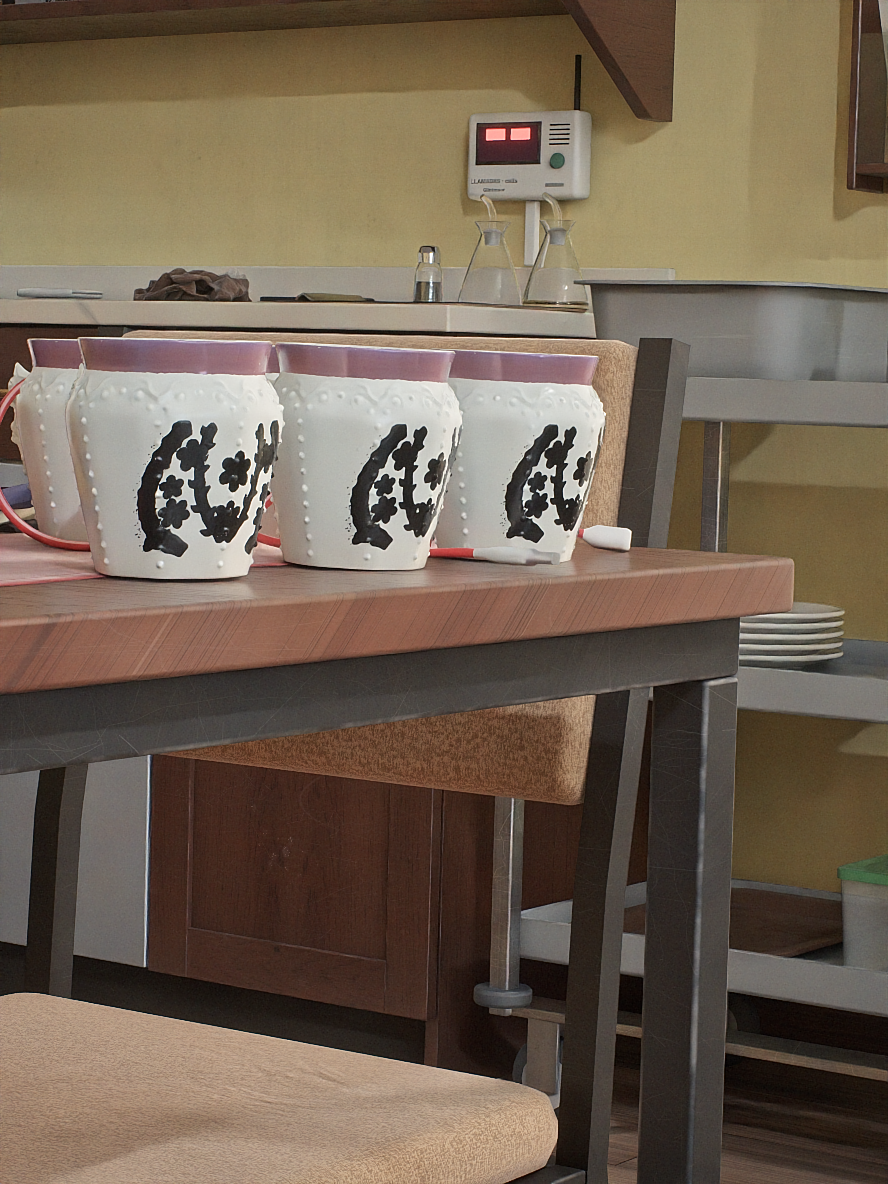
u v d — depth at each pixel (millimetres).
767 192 3659
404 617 1137
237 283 3822
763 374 3176
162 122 4208
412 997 3423
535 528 1296
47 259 4345
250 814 3558
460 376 1295
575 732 1591
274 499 1238
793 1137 3301
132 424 1118
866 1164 3196
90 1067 1588
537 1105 1555
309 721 1126
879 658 3490
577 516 1311
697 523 3737
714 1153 1400
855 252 3594
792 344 3173
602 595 1250
